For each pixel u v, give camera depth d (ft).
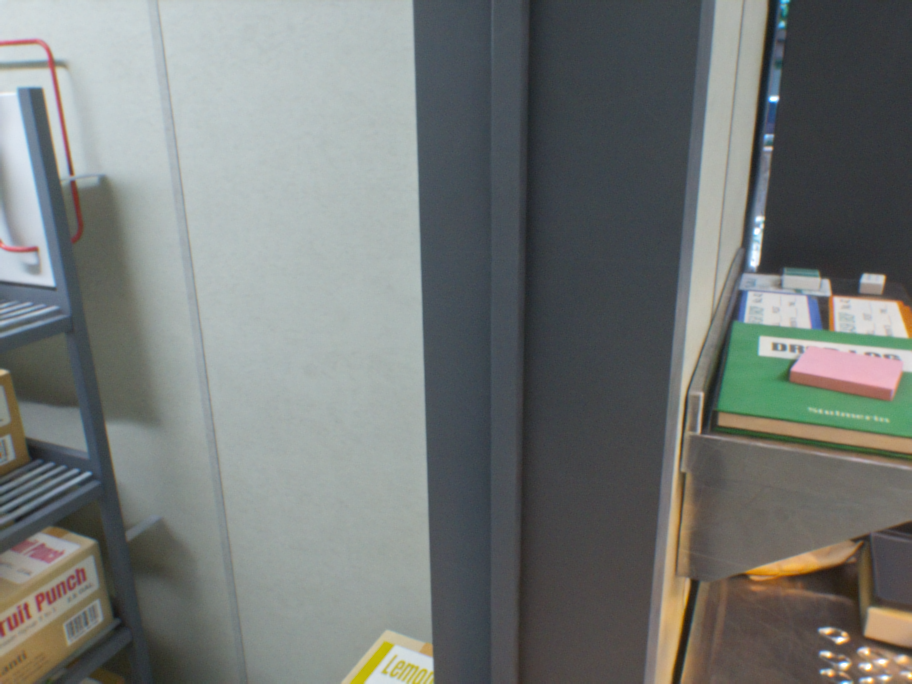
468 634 1.759
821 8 3.448
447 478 1.645
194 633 5.601
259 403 4.607
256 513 4.920
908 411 1.827
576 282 1.385
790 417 1.803
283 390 4.492
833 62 3.493
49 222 4.261
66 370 5.280
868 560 3.380
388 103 3.642
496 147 1.325
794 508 1.998
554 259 1.389
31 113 4.058
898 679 2.907
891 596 3.077
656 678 2.060
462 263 1.470
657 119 1.241
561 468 1.519
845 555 3.479
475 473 1.610
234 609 5.311
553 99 1.301
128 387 5.063
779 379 2.043
